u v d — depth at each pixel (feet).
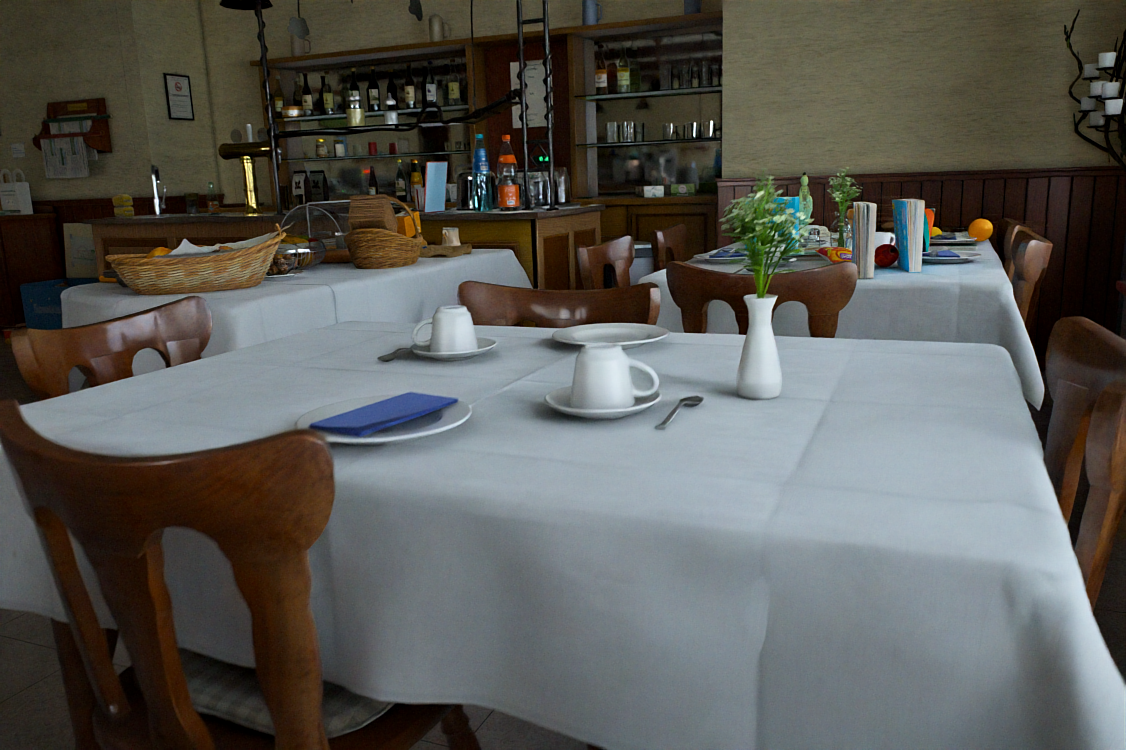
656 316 5.821
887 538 2.293
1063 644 2.083
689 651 2.498
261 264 8.522
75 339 5.261
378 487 2.871
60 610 3.547
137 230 15.821
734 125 15.824
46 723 5.874
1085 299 14.218
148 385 4.395
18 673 6.502
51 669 6.541
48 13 21.567
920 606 2.234
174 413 3.826
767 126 15.608
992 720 2.169
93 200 22.126
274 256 9.192
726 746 2.497
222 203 23.370
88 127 21.403
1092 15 13.432
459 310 4.709
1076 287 14.230
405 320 9.688
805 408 3.549
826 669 2.349
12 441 2.864
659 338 4.815
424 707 3.310
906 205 7.786
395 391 4.085
